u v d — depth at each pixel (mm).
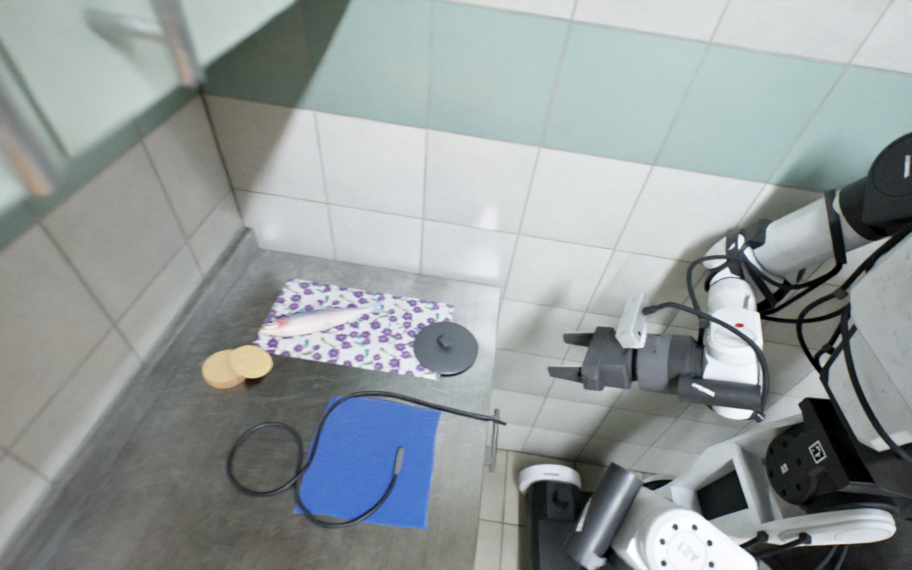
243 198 958
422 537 670
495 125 777
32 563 578
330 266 1028
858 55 640
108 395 697
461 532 681
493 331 950
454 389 846
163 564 614
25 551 565
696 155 773
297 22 696
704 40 649
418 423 791
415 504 699
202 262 883
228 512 665
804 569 1239
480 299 1009
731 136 743
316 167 881
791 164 765
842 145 732
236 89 785
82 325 629
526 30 667
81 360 637
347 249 1029
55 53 193
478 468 749
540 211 893
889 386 512
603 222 894
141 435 727
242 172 910
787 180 786
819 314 1002
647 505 425
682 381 617
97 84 215
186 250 828
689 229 882
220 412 767
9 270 517
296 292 964
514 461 1639
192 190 817
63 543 618
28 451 578
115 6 218
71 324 611
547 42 675
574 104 736
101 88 218
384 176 877
